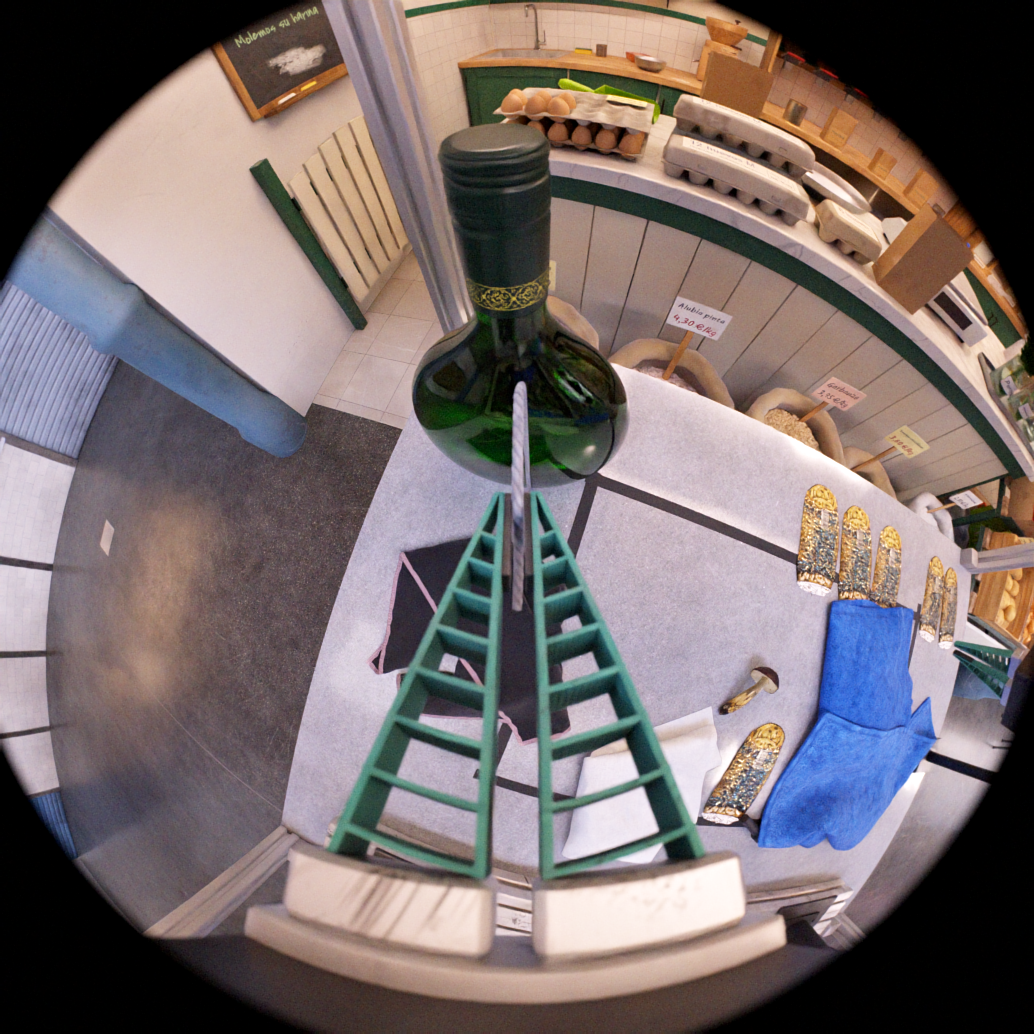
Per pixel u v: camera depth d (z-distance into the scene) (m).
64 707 1.254
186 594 1.321
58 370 1.219
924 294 0.287
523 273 0.116
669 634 0.300
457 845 0.271
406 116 0.118
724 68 0.260
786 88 0.566
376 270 1.426
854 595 0.281
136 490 1.484
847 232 0.329
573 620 0.310
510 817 0.276
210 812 1.087
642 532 0.320
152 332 0.581
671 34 0.570
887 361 0.496
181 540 1.378
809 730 0.261
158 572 1.361
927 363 0.394
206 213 0.552
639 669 0.297
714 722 0.278
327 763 0.297
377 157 0.988
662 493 0.325
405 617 0.320
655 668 0.295
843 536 0.295
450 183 0.081
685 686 0.289
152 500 1.451
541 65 0.827
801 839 0.195
